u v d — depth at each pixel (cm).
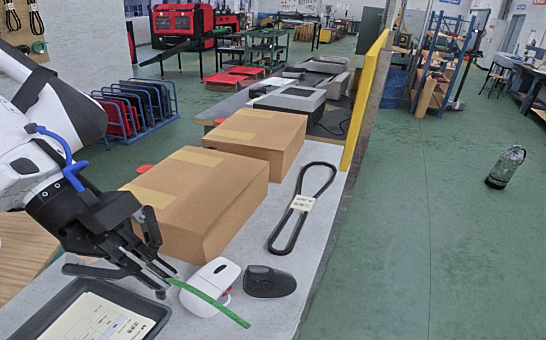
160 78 500.4
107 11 271.6
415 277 159.9
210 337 46.7
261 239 68.1
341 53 816.4
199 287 47.8
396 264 168.5
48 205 27.3
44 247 66.8
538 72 422.4
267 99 122.3
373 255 174.6
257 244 66.6
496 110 449.3
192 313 50.6
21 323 44.3
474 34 1004.3
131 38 552.4
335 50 861.2
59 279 54.1
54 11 219.8
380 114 385.4
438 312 139.1
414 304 144.0
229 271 49.9
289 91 125.7
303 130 102.3
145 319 48.1
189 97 411.3
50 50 233.6
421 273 162.4
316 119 129.6
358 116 21.4
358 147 27.4
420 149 301.6
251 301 53.6
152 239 33.4
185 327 48.0
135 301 50.6
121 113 274.7
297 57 715.6
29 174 24.5
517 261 168.8
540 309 135.7
